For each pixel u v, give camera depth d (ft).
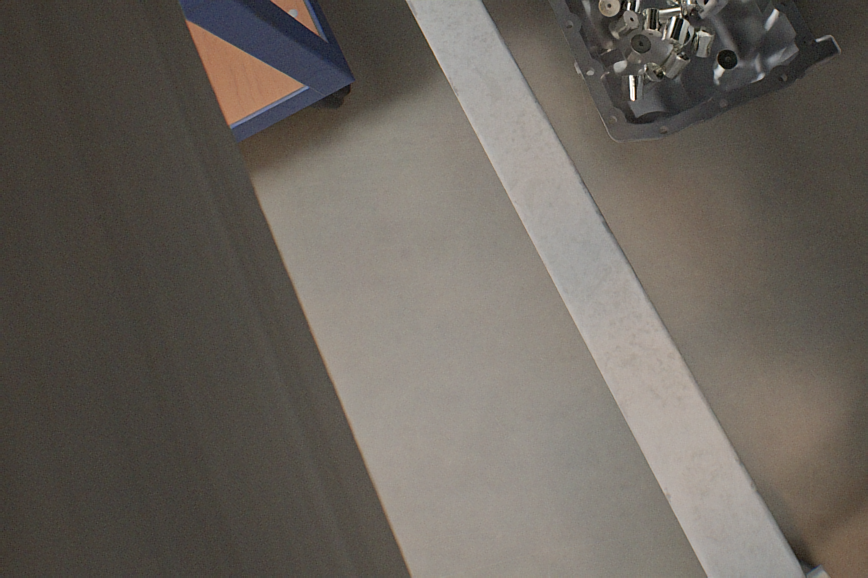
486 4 2.505
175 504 0.215
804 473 1.988
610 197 2.263
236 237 0.337
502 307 2.154
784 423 2.032
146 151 0.303
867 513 1.952
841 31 2.446
